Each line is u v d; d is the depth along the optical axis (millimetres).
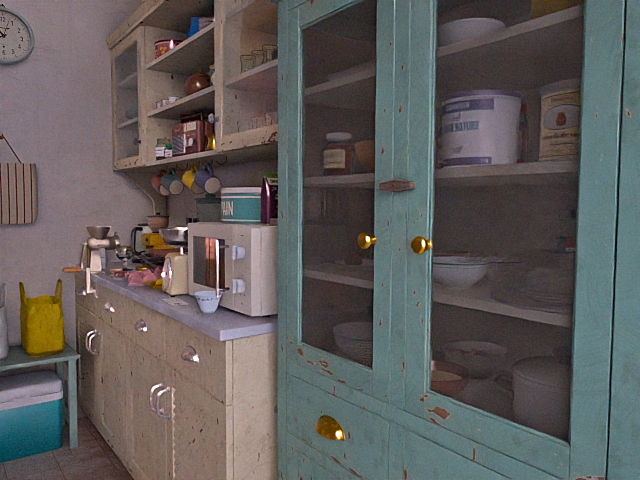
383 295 1070
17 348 2706
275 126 1587
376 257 1083
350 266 1280
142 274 2292
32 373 2714
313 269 1285
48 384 2565
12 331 2788
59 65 2853
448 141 979
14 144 2748
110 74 3011
